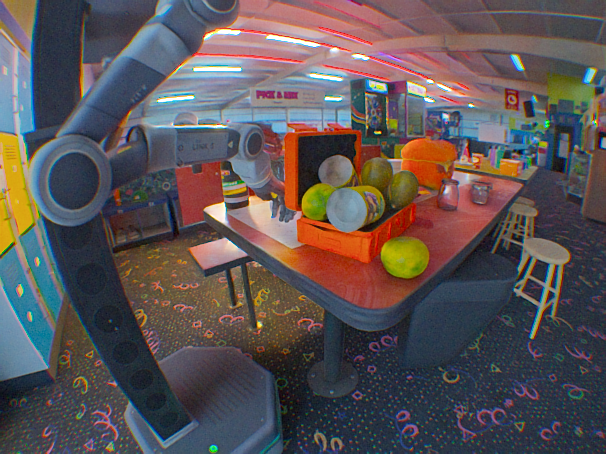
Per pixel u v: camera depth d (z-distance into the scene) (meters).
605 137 3.393
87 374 0.893
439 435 0.671
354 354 1.139
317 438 0.739
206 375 0.759
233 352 0.871
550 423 0.536
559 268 0.999
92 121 0.198
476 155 1.608
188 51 0.271
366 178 0.565
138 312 1.425
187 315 1.435
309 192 0.514
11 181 0.817
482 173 1.536
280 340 1.258
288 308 1.513
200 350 0.871
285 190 0.559
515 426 0.596
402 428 0.735
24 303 0.744
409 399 0.856
